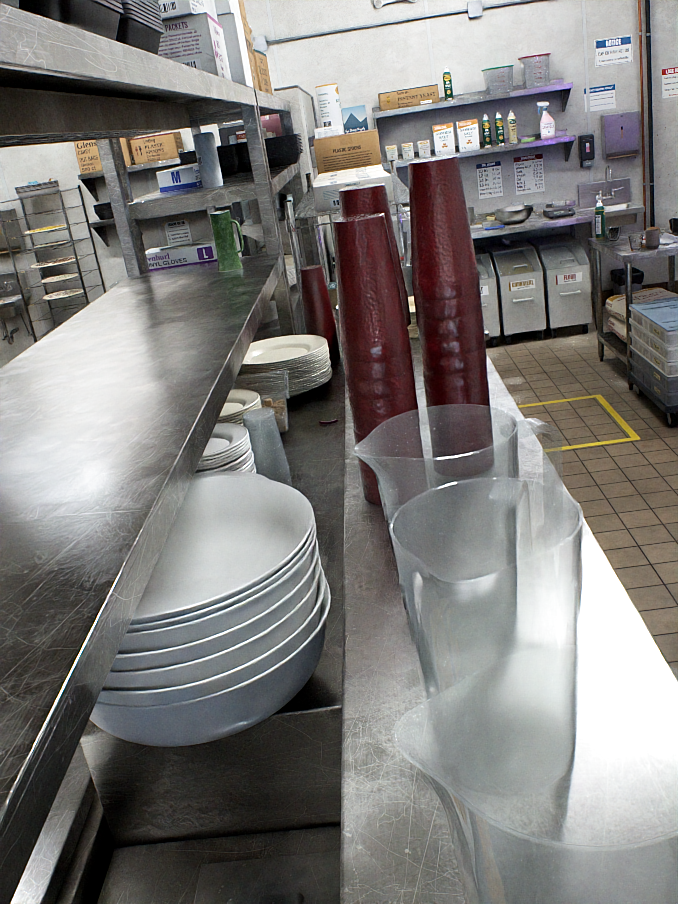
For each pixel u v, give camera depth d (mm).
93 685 619
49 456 1028
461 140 6553
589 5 6419
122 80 927
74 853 991
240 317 1643
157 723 846
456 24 6482
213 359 1359
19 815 481
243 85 2052
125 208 2375
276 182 2568
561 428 4842
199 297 1929
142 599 1027
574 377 5648
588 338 6457
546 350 6326
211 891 946
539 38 6513
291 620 876
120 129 1458
